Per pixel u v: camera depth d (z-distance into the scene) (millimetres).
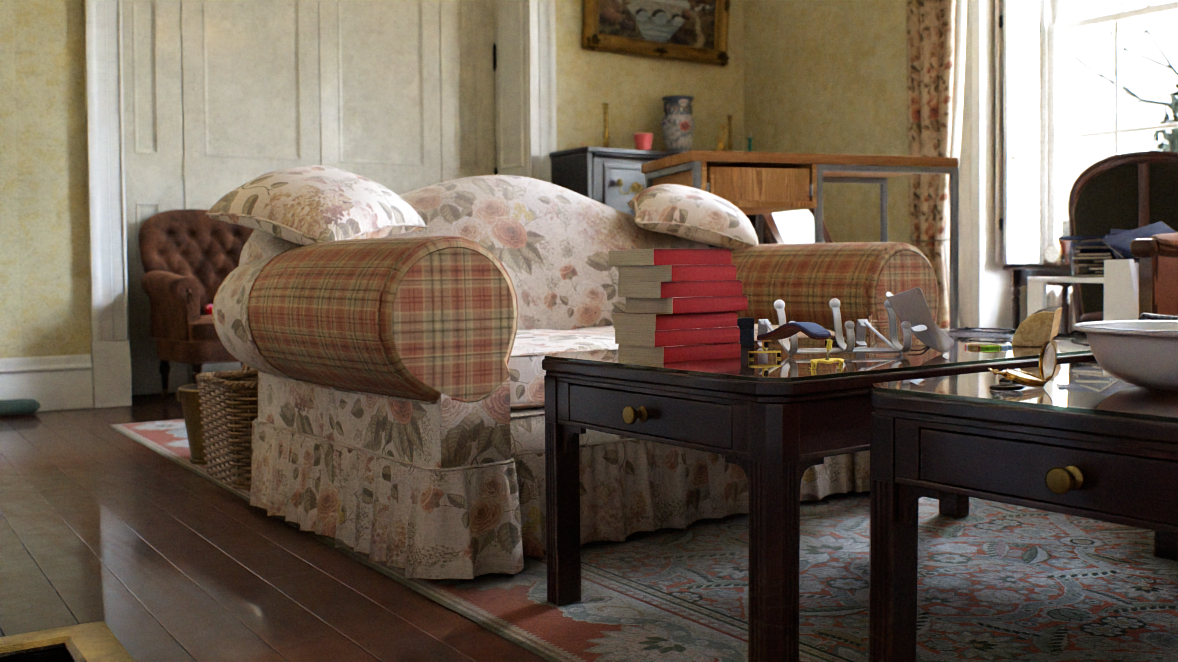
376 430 2257
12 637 1528
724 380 1568
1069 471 1169
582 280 3118
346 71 5986
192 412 3402
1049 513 2628
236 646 1761
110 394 4971
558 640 1770
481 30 6428
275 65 5762
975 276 5717
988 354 1944
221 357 4860
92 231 4909
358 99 6031
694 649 1720
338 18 5934
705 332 1818
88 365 4936
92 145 4895
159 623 1878
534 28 6206
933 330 1843
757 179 3785
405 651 1737
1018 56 5664
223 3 5597
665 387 1683
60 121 4857
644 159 6129
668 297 1761
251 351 2546
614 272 3197
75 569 2223
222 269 5427
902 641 1390
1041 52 5799
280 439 2619
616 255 1821
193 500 2910
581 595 2016
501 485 2116
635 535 2471
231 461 3034
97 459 3563
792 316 3015
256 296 2446
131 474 3292
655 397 1715
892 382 1629
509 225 3011
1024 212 5734
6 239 4751
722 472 2558
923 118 5755
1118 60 5485
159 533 2537
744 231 3269
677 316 1785
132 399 5285
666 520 2479
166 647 1755
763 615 1533
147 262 5180
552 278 3057
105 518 2694
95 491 3033
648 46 6626
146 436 4032
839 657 1674
